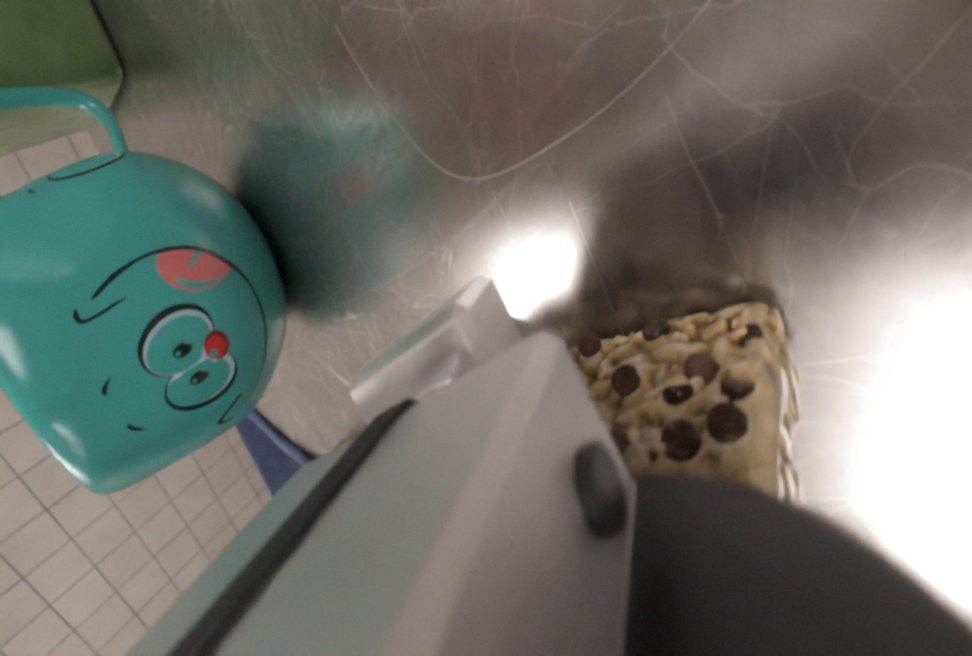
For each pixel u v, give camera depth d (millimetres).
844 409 73
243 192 211
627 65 73
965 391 61
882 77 54
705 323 78
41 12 221
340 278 180
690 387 63
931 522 71
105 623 1732
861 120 57
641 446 60
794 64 59
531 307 112
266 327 191
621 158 80
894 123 55
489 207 107
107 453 149
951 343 60
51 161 1441
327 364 234
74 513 1606
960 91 50
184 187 171
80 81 238
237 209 192
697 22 64
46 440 137
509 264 111
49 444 138
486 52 90
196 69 188
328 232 170
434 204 121
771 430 53
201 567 2030
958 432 64
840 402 73
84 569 1653
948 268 57
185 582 1977
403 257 142
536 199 97
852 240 63
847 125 58
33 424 134
